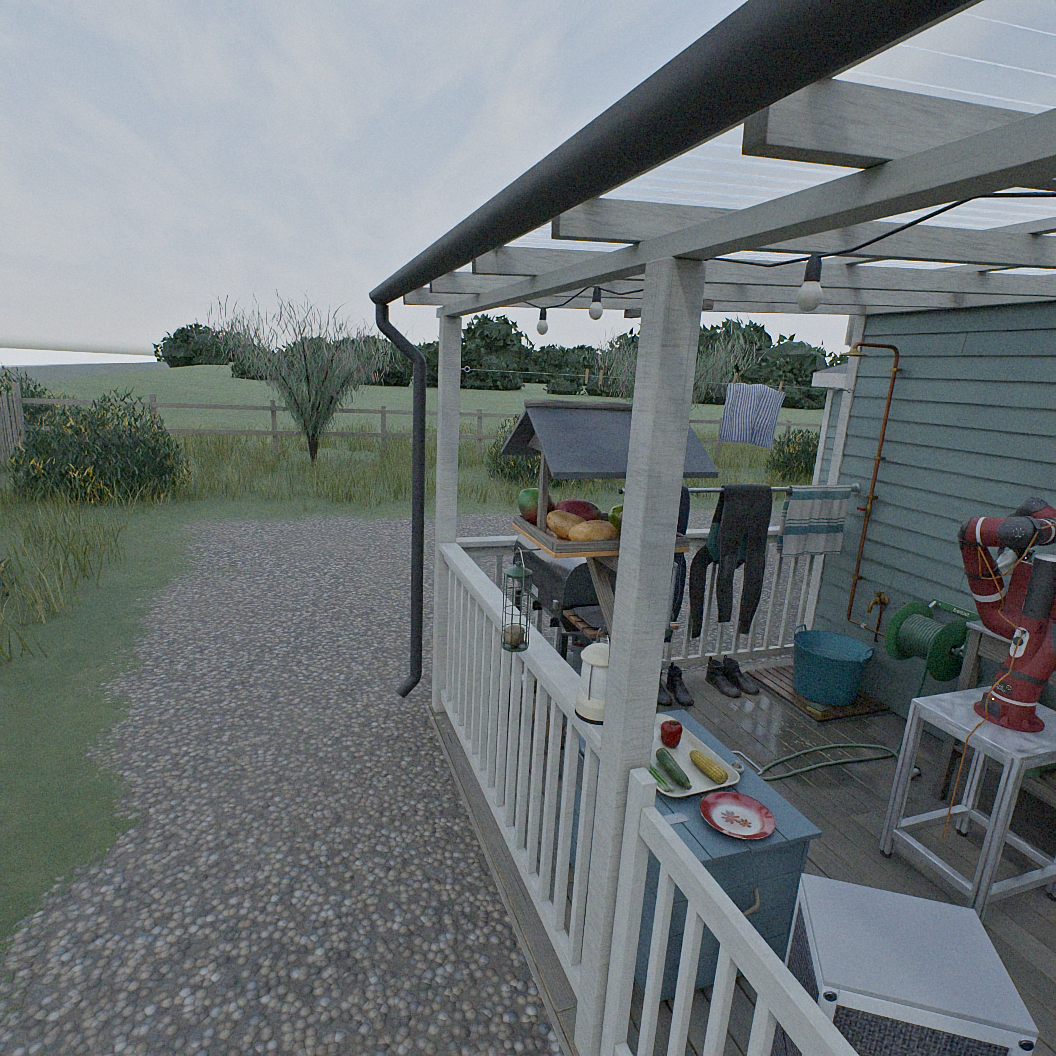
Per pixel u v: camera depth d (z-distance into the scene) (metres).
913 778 3.150
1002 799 2.166
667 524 1.386
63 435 8.158
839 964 1.064
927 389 3.526
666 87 0.689
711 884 1.253
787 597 4.202
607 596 1.614
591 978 1.686
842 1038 0.970
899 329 3.670
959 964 1.077
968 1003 1.008
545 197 1.063
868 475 3.900
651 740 1.522
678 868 1.330
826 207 0.887
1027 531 2.160
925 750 3.402
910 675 3.680
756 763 3.201
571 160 0.927
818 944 1.100
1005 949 2.203
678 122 0.713
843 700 3.730
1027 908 2.386
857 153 0.776
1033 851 2.486
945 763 2.954
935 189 0.746
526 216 1.174
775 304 3.602
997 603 2.404
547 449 1.425
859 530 3.977
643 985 1.932
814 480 7.193
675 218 1.359
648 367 1.317
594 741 1.617
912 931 1.137
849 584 4.064
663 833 1.386
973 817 2.703
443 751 3.156
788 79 0.584
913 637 3.324
